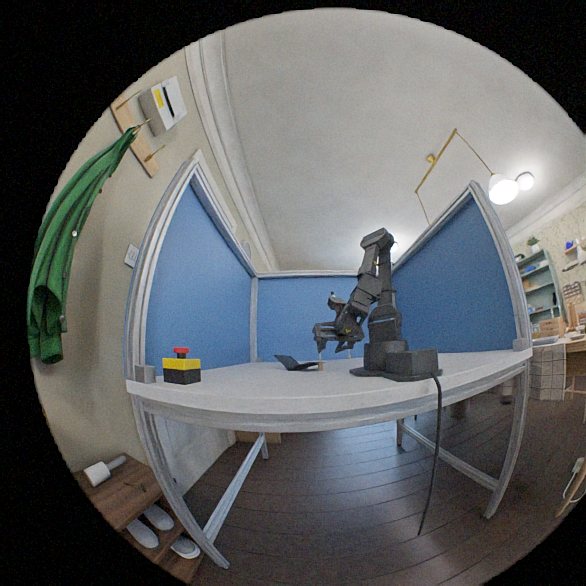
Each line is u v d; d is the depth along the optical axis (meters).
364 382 0.357
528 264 1.952
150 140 0.264
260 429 0.251
